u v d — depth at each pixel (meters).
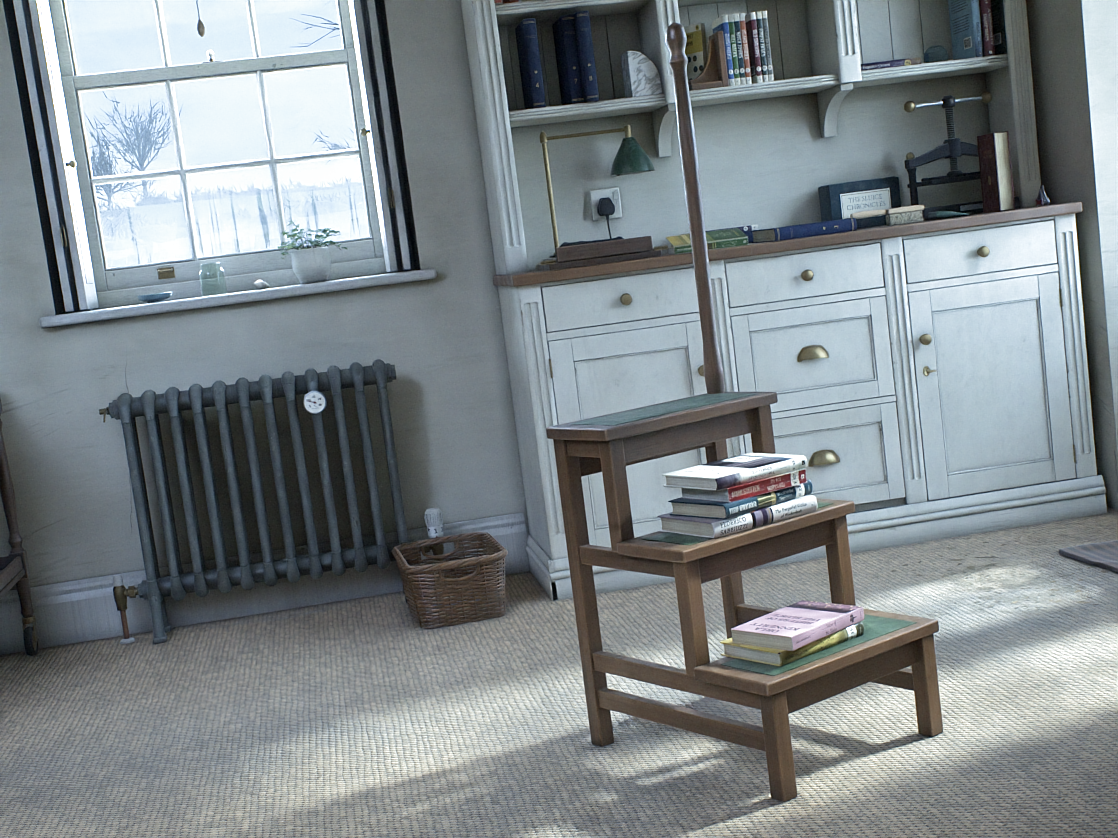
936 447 4.172
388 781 2.784
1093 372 4.296
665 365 4.038
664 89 4.153
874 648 2.561
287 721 3.240
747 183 4.450
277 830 2.610
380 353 4.328
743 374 4.067
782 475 2.673
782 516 2.667
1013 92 4.298
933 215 4.204
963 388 4.176
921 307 4.127
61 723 3.452
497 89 4.074
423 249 4.320
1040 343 4.197
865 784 2.483
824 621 2.555
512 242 4.118
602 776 2.669
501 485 4.420
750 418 2.863
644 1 4.167
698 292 2.941
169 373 4.242
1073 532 4.070
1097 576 3.594
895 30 4.463
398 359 4.338
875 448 4.152
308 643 3.901
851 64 4.217
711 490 2.605
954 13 4.406
